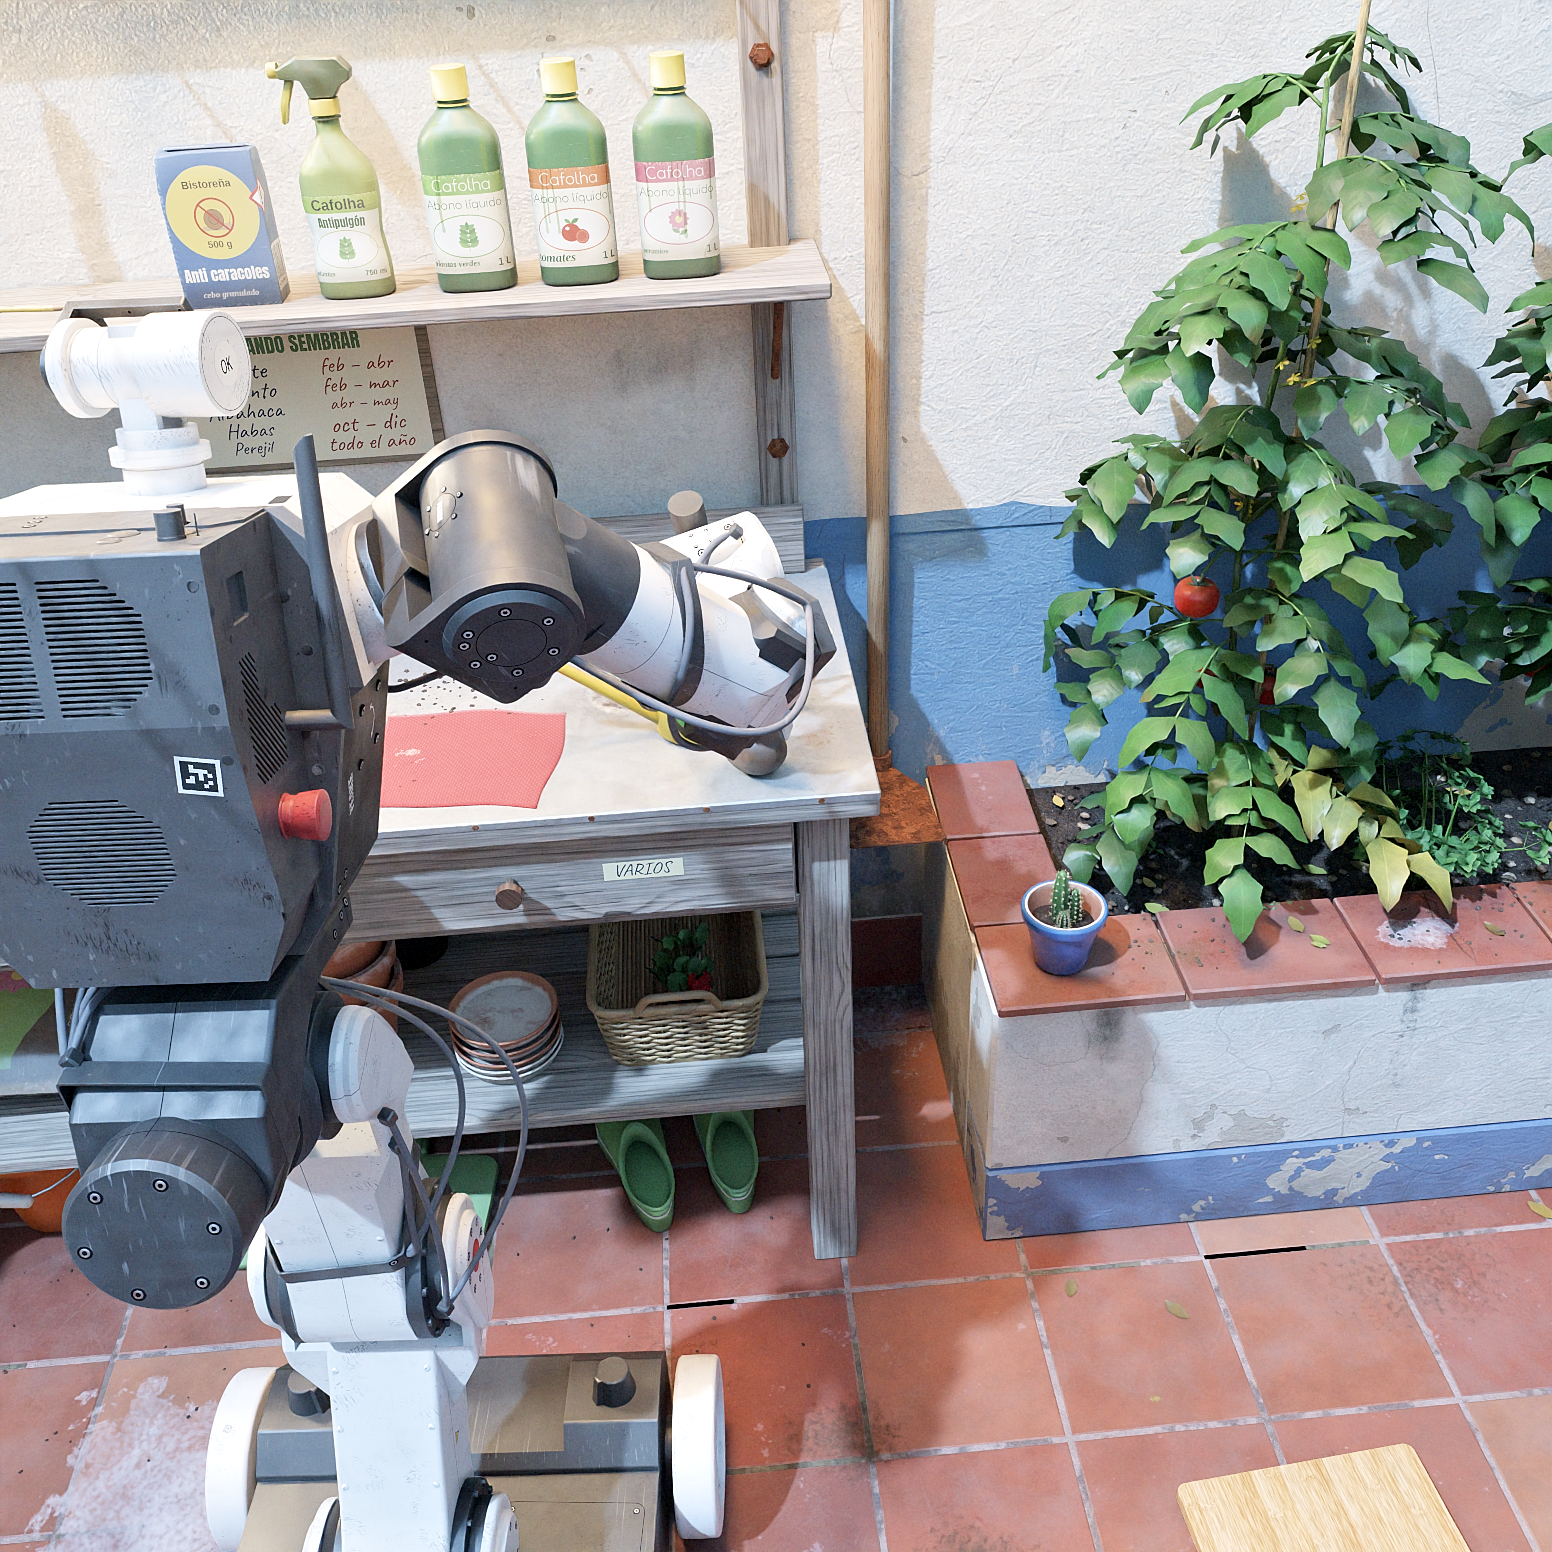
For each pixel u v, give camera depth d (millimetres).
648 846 1688
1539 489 1833
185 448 981
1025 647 2256
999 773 2327
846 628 2215
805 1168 2268
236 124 1783
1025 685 2292
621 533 2047
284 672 939
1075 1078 1982
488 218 1710
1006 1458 1866
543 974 2243
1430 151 1907
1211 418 1826
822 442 2056
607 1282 2110
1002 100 1835
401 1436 1426
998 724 2327
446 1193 1428
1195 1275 2079
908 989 2590
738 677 1109
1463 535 2210
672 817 1644
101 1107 973
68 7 1703
